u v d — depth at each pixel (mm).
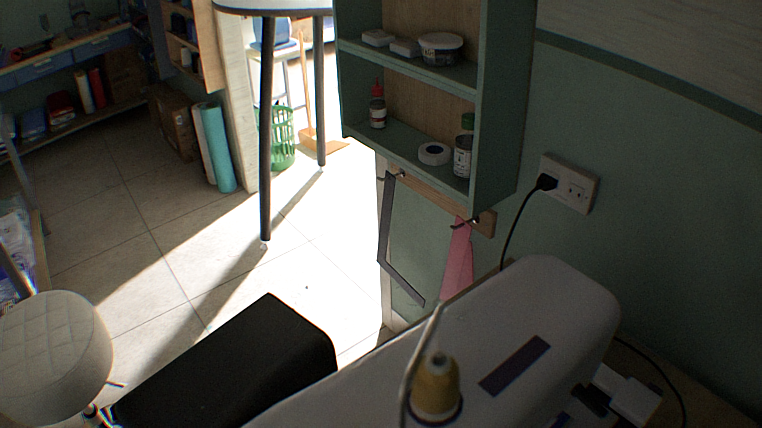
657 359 793
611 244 859
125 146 3044
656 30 624
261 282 1989
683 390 729
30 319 1006
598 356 488
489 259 1173
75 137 3239
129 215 2393
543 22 787
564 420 616
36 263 1811
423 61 952
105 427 1224
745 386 688
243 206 2429
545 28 790
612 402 608
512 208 1042
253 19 2689
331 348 1147
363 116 1220
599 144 800
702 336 744
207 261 2097
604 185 824
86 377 966
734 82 553
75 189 2631
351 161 2751
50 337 963
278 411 381
